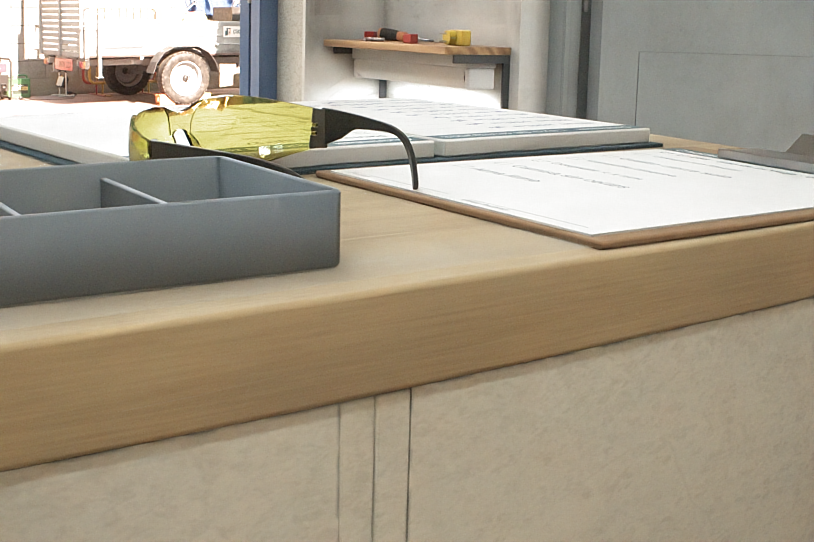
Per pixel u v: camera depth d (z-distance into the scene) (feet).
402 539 1.408
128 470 1.158
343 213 1.769
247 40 10.039
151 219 1.236
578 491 1.593
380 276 1.360
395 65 9.251
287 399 1.254
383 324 1.315
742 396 1.794
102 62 37.239
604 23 8.621
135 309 1.182
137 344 1.130
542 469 1.537
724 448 1.792
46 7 38.671
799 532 1.998
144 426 1.153
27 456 1.080
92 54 36.370
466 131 2.578
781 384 1.858
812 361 1.904
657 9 8.920
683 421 1.710
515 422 1.487
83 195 1.544
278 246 1.332
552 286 1.469
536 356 1.478
